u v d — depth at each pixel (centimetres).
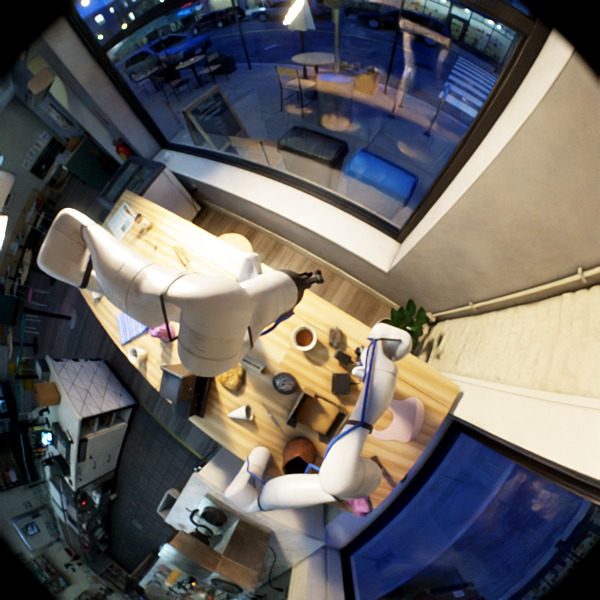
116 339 91.2
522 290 59.4
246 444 79.7
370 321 187.9
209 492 89.3
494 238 53.7
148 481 174.9
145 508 167.3
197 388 82.2
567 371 29.2
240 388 83.5
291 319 86.2
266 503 39.4
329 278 196.2
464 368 90.1
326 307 85.9
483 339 86.0
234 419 81.7
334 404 79.7
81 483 103.5
